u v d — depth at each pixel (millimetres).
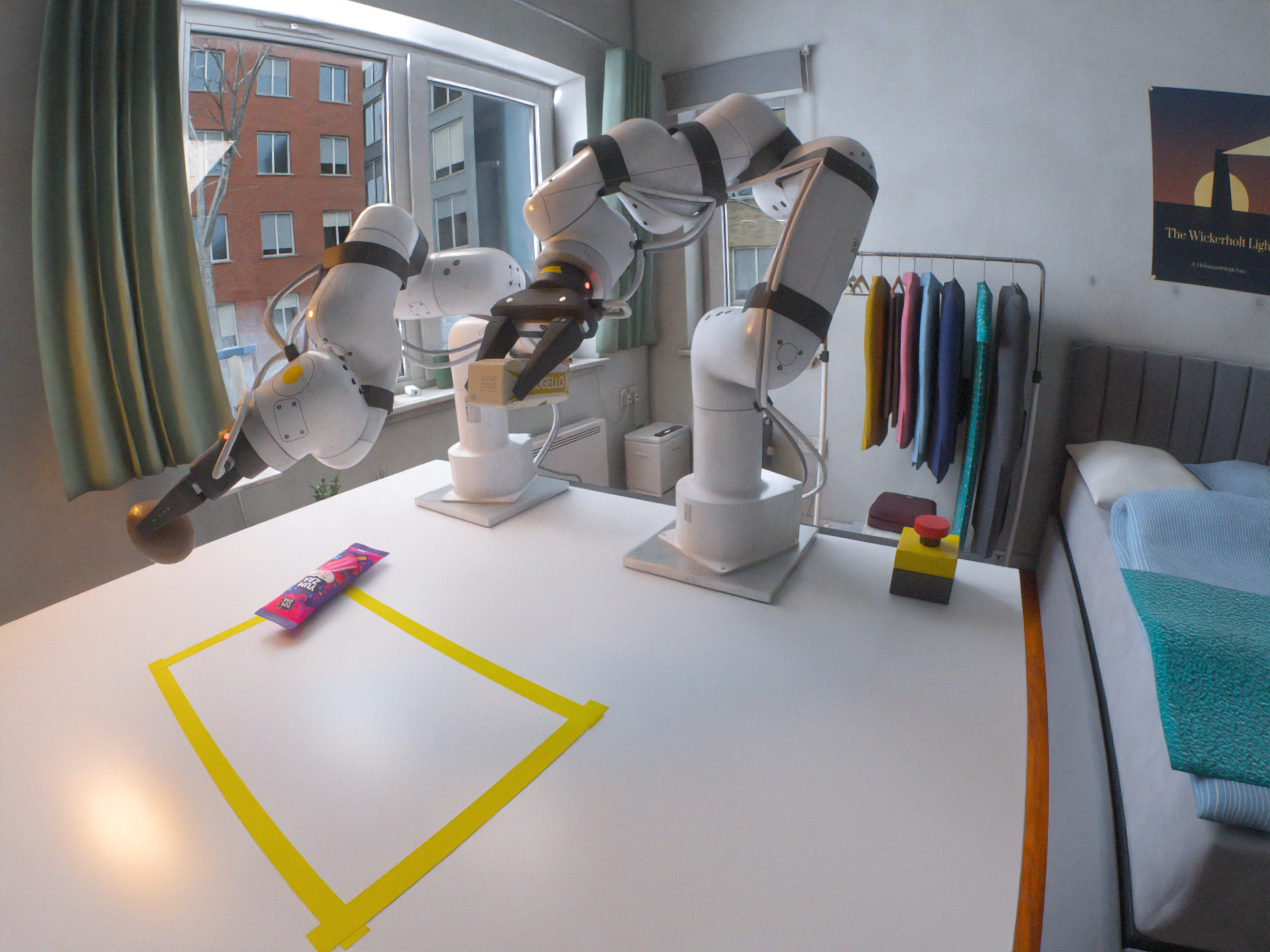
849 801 312
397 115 1752
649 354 3041
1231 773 414
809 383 2569
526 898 261
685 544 649
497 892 264
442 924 240
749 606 561
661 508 833
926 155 1929
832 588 580
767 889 258
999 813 274
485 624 550
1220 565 818
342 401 439
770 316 465
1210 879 368
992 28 1561
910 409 1847
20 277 790
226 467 393
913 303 1729
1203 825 405
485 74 2007
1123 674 830
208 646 489
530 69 2111
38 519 901
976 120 1754
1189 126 1240
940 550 528
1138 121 1361
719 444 604
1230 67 1052
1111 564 1097
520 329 493
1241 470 1229
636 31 2456
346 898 248
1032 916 762
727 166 514
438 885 266
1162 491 1030
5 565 832
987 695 384
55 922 175
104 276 895
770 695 427
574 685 456
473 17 1684
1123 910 515
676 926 241
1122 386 1660
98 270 868
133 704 385
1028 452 1772
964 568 588
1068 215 1665
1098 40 1331
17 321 804
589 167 471
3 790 251
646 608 571
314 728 391
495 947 229
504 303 486
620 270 524
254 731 379
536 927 242
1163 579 811
